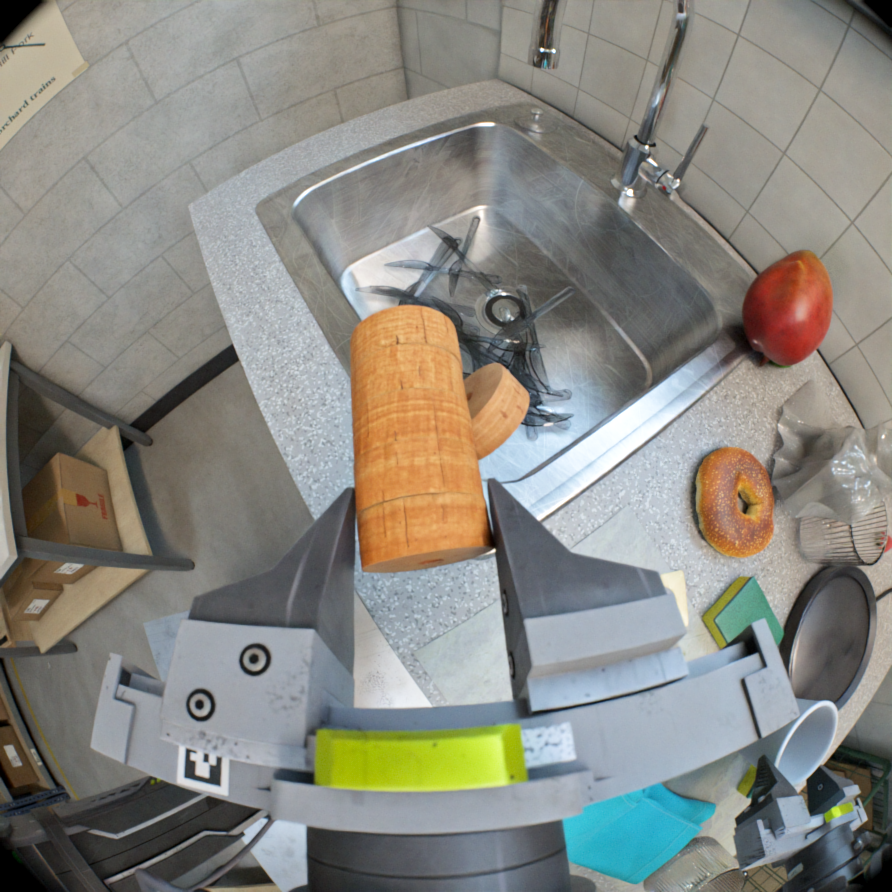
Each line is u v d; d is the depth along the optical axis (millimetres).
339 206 499
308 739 63
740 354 361
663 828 219
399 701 379
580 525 323
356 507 132
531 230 609
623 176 410
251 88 592
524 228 620
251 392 1369
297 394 363
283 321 387
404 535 113
